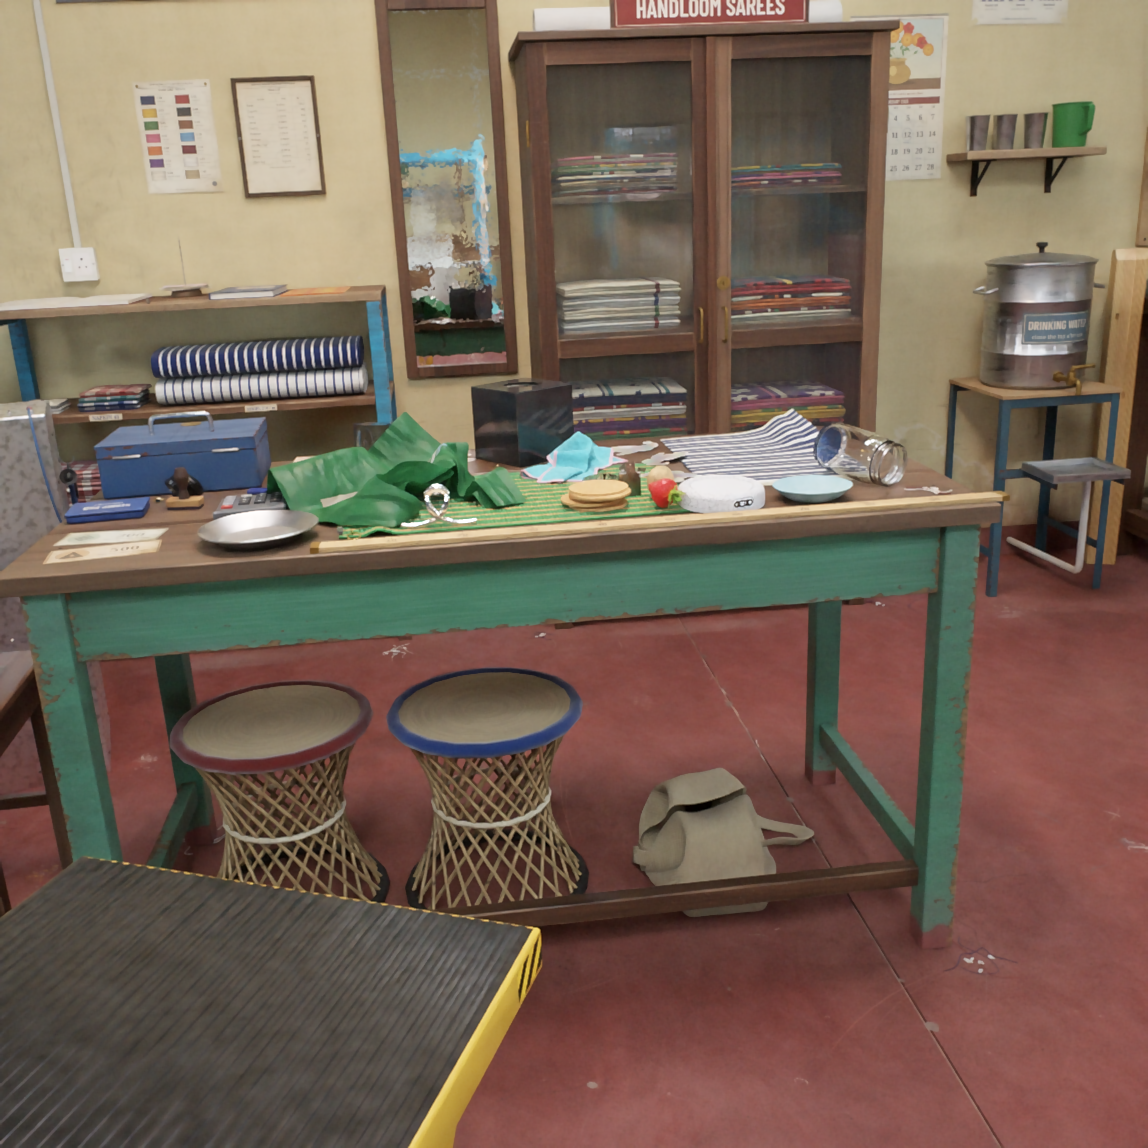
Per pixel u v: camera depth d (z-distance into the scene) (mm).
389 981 868
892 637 3207
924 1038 1681
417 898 2047
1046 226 3571
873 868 1863
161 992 867
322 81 3206
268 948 914
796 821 2283
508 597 1624
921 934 1870
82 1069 792
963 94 3421
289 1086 767
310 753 1853
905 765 2486
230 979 878
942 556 1676
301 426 3487
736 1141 1513
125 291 3311
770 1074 1626
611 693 2922
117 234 3263
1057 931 1909
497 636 3349
